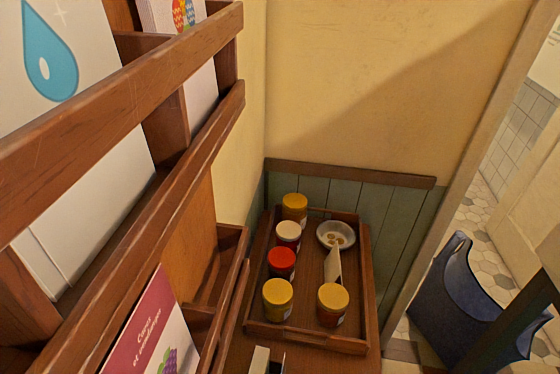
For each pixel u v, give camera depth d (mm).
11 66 124
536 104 2097
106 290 141
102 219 181
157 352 290
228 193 592
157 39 191
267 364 580
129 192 205
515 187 1879
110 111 129
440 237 1023
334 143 902
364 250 909
